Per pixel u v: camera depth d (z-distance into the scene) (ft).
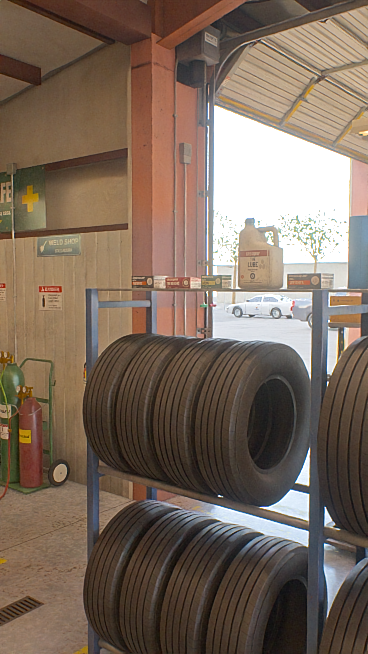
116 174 18.155
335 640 6.837
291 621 9.456
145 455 8.504
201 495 8.359
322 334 6.986
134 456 8.655
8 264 20.781
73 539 14.841
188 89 17.511
